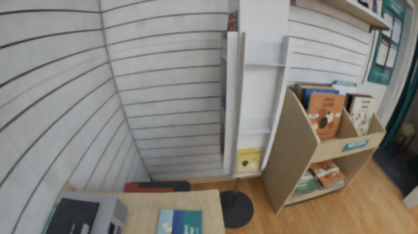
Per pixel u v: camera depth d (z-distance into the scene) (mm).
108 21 617
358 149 761
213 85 918
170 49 767
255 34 419
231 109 587
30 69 261
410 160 1285
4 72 169
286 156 997
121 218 341
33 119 291
